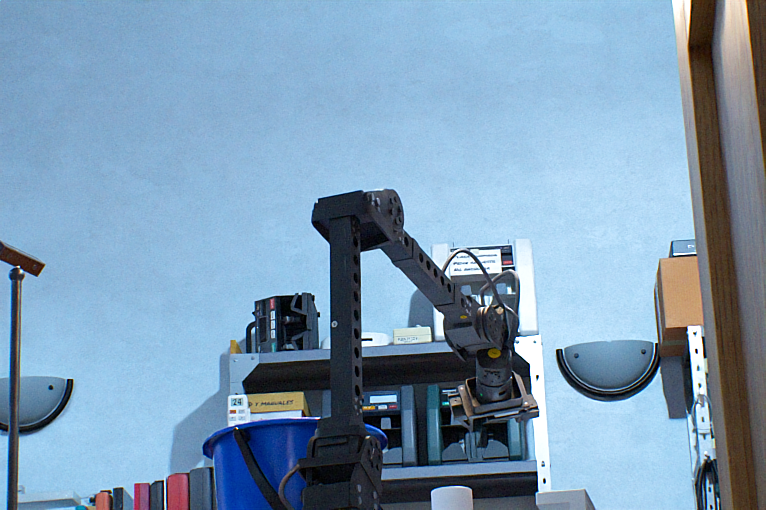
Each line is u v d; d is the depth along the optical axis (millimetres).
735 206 1149
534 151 6448
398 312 6308
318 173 6478
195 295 6375
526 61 6551
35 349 6355
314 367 6069
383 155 6481
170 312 6362
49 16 6729
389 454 5853
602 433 6137
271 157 6507
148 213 6476
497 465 5790
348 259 2814
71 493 6197
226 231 6437
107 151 6556
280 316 6061
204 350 6314
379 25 6630
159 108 6592
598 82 6509
